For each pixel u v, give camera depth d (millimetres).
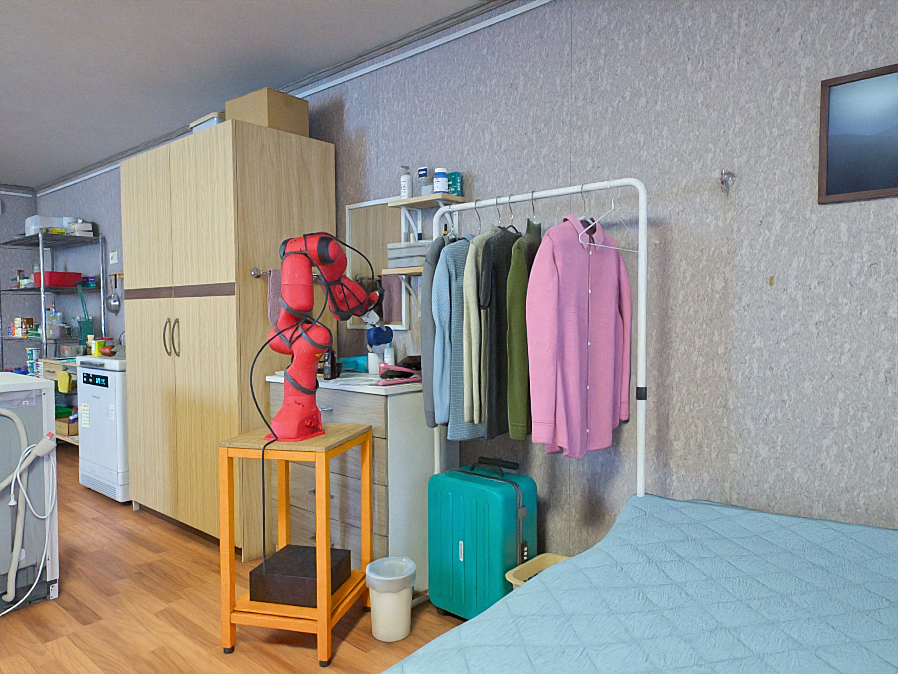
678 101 2079
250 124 2865
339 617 2128
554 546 2455
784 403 1901
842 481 1810
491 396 2069
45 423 2500
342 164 3217
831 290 1811
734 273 1981
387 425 2414
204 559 2937
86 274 5553
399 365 2566
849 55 1766
